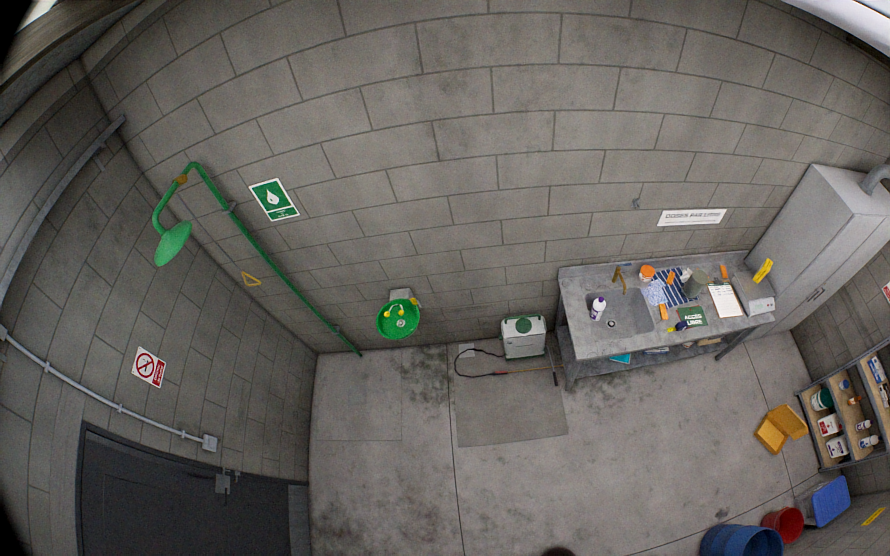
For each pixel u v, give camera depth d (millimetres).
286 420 2047
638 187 1682
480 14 872
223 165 1049
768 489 2122
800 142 1461
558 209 1746
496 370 2776
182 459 934
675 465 2321
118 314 717
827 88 1133
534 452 2398
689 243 2179
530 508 2144
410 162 1345
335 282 1939
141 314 873
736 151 1514
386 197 1478
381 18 804
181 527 725
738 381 2725
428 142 1280
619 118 1313
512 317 2463
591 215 1821
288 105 958
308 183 1294
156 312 983
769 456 2294
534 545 1977
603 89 1187
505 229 1815
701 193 1770
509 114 1238
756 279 2145
